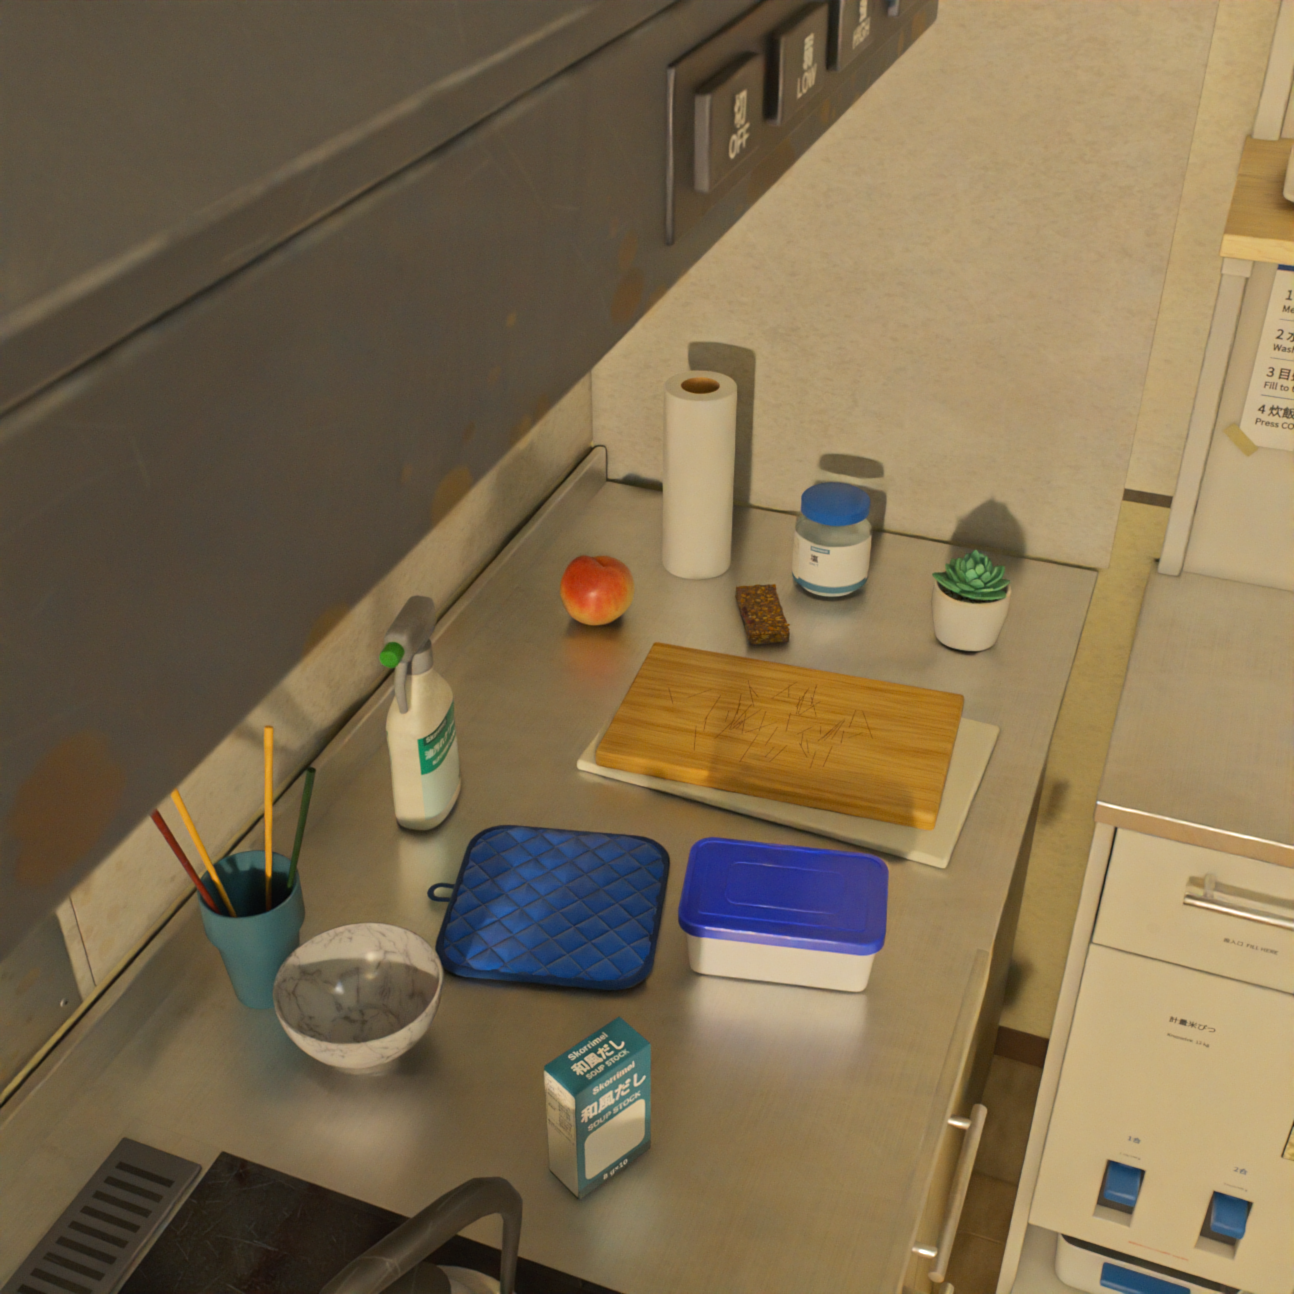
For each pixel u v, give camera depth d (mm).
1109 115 1579
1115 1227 1754
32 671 194
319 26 250
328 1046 1173
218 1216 1122
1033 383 1758
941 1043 1255
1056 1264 1894
